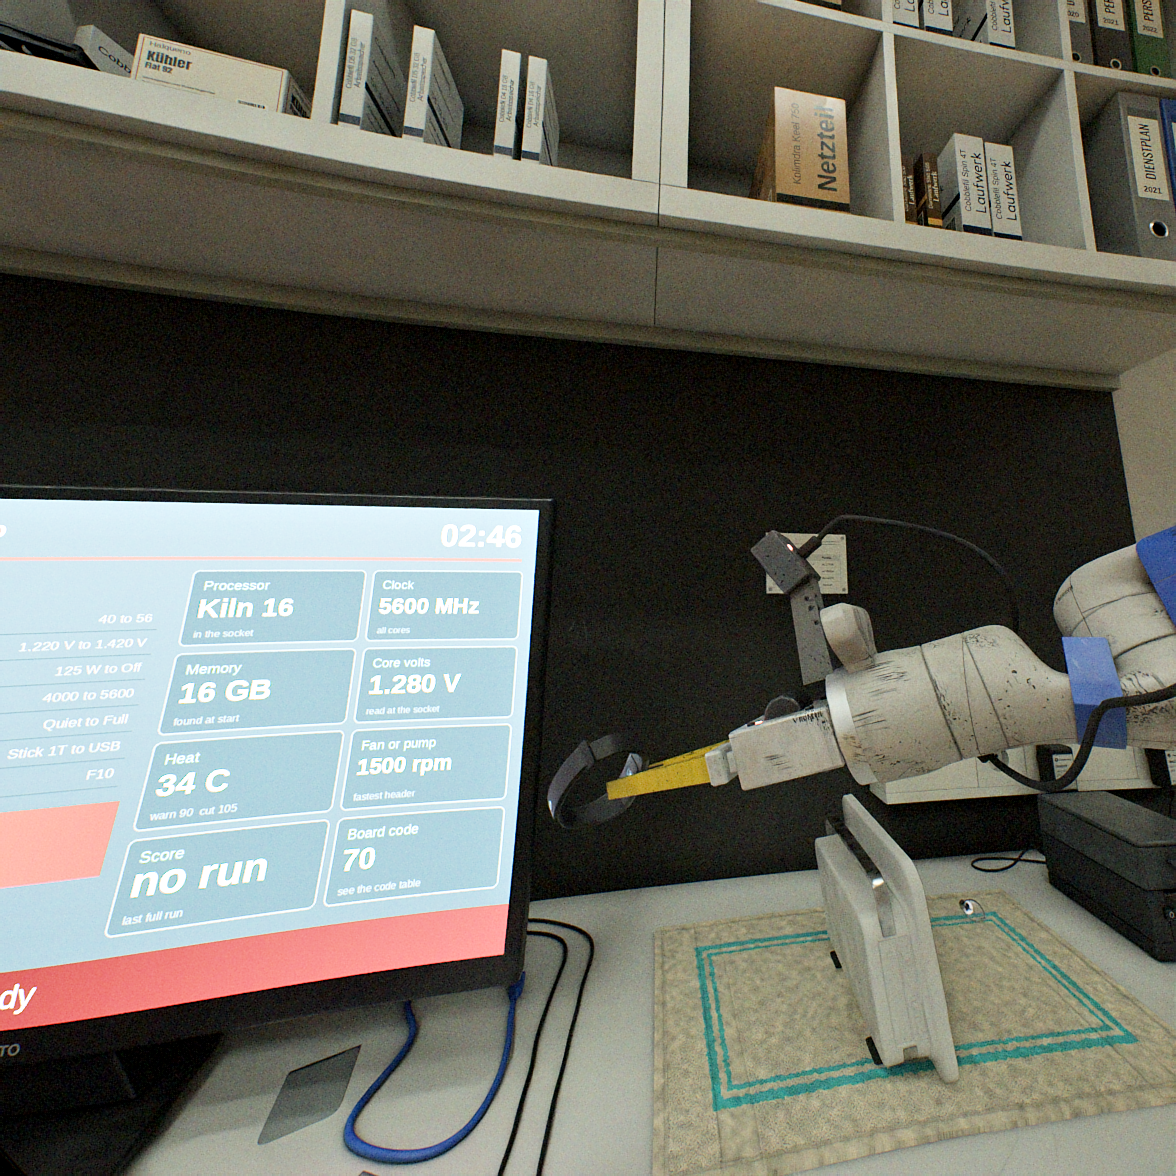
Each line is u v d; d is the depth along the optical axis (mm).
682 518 871
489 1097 443
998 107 911
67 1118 444
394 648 484
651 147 668
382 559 495
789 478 924
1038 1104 438
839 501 934
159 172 614
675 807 779
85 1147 420
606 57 830
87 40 667
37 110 552
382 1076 468
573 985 563
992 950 612
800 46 813
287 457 774
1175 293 819
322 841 455
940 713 290
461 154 614
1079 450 1063
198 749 455
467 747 479
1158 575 268
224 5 794
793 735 315
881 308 853
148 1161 422
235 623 472
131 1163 421
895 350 991
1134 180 842
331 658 477
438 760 475
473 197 627
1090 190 914
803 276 772
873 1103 433
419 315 833
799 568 350
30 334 750
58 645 456
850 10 937
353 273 771
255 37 830
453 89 701
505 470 831
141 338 772
